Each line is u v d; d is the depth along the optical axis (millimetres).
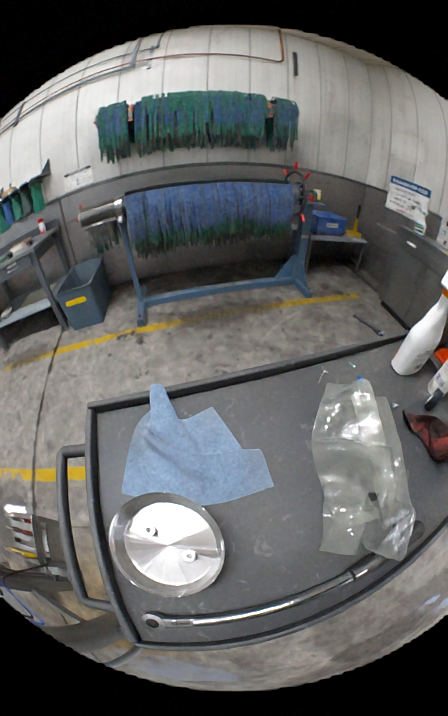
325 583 172
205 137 1210
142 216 1275
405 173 1371
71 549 195
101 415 362
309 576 195
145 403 384
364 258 2610
